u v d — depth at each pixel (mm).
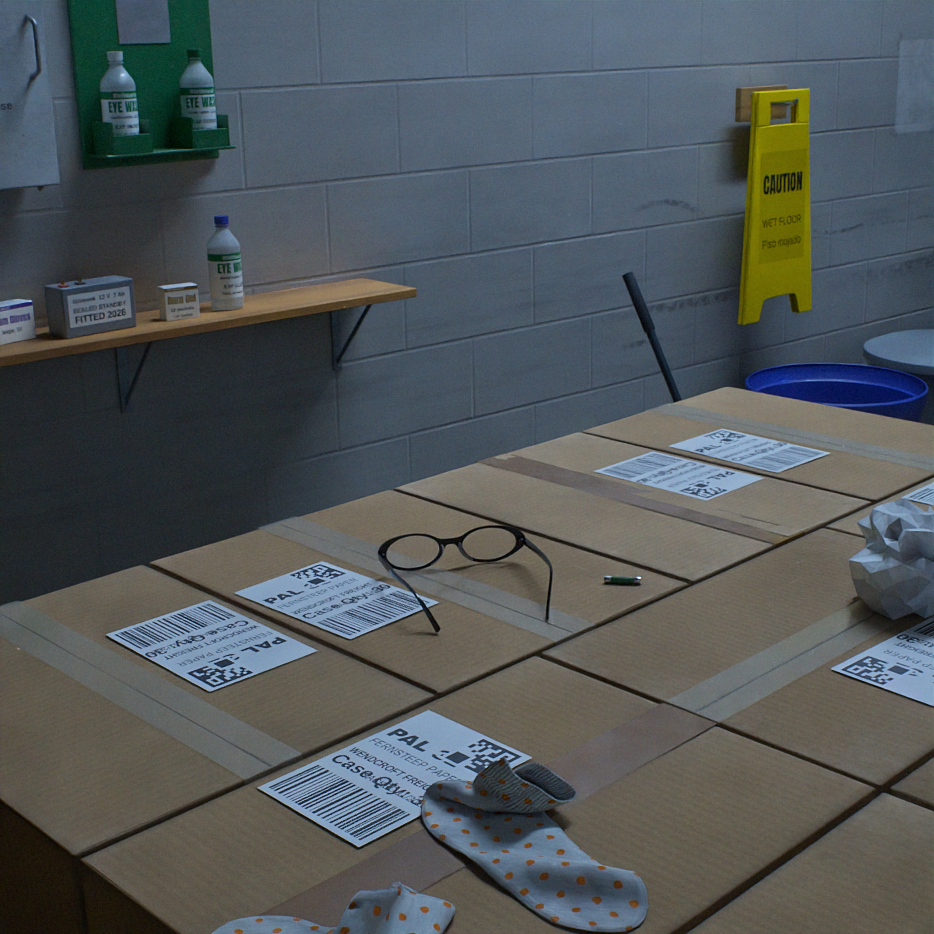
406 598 1226
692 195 3864
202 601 1233
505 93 3366
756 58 3914
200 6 2804
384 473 3376
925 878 808
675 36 3692
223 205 2946
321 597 1233
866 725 988
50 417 2798
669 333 3923
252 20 2897
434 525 1410
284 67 2968
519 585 1252
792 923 771
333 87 3056
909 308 4659
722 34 3805
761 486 1503
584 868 803
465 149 3325
